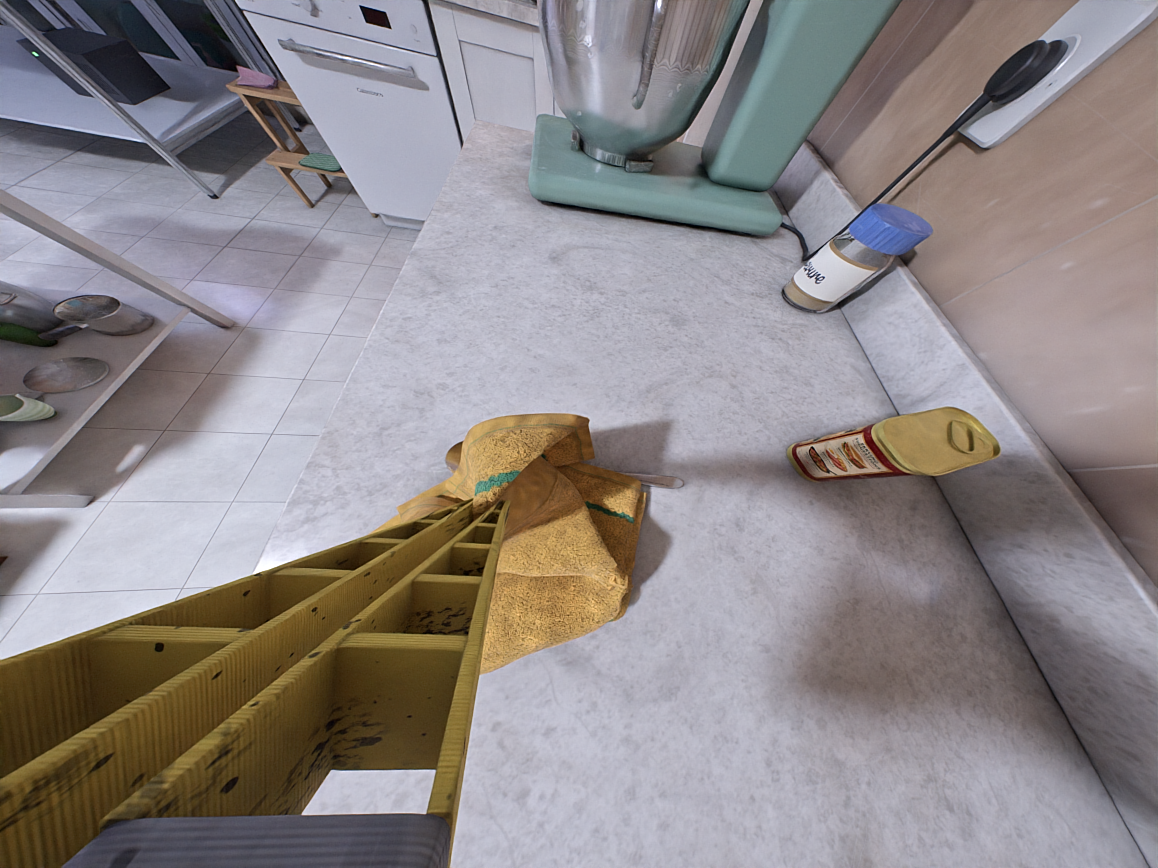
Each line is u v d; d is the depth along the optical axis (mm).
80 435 879
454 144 1140
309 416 1019
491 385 237
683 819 143
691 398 267
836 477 220
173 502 843
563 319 285
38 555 745
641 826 140
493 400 231
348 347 1169
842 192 387
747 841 143
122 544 782
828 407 292
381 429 205
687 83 279
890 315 317
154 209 1322
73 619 705
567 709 154
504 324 269
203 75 1498
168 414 946
